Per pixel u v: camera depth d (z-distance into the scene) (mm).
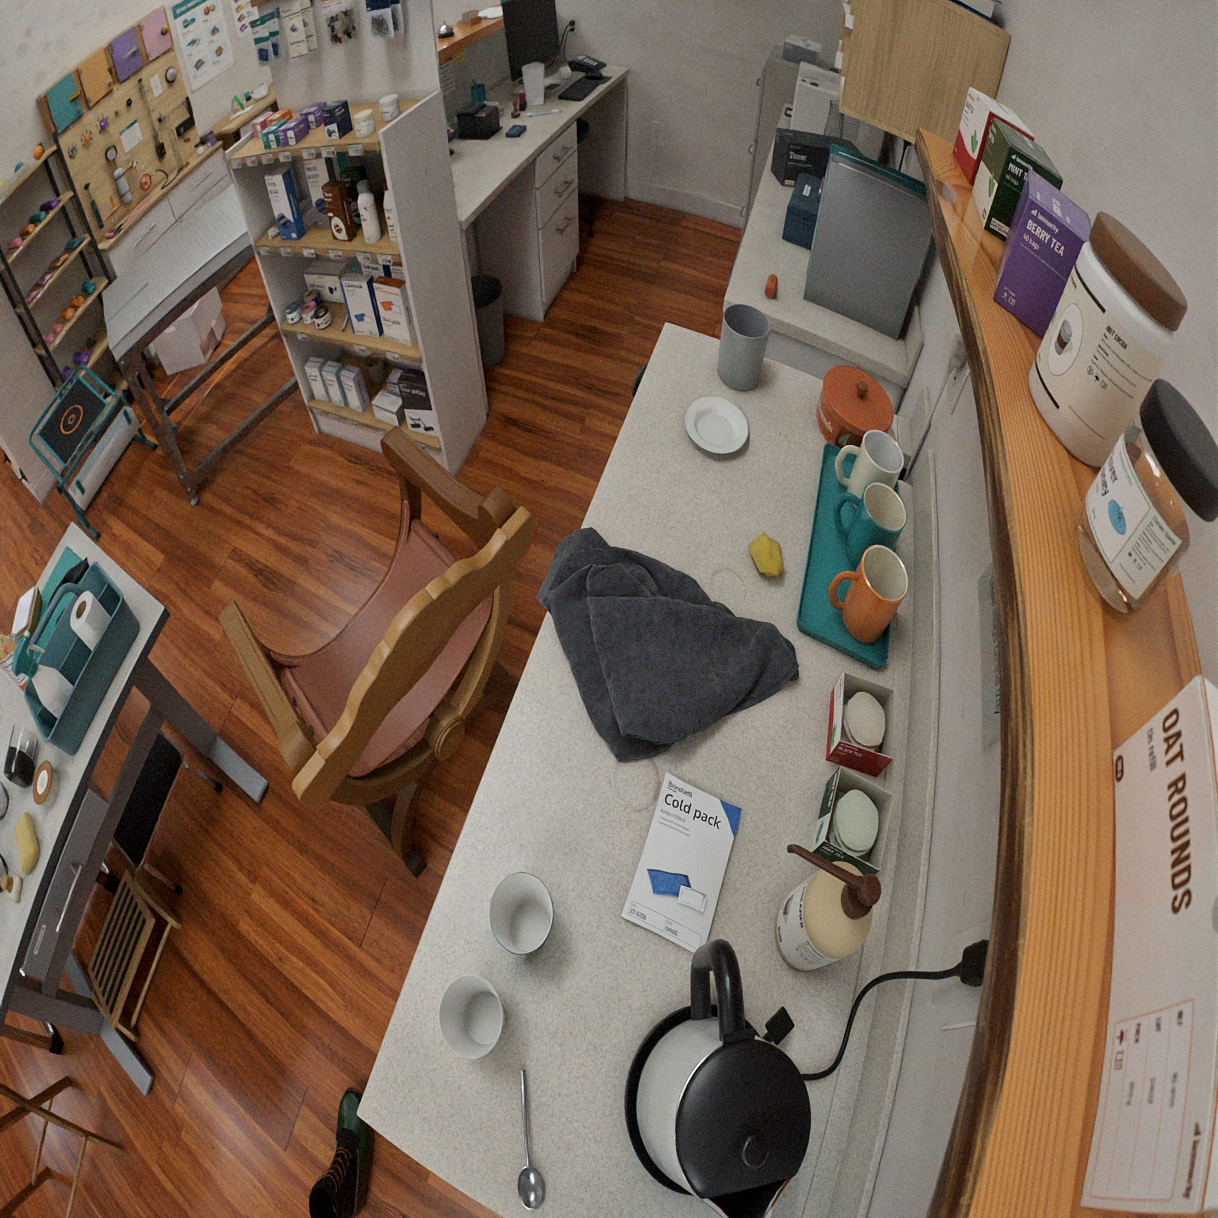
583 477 2168
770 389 1046
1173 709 144
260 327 2650
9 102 1249
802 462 957
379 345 1796
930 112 726
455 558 1417
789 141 1411
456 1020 550
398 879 1503
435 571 1432
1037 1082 131
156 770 1385
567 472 2181
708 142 2855
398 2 1138
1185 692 138
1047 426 287
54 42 1357
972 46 603
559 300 2733
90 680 880
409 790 1366
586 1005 588
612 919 632
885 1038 505
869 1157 430
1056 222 279
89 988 1191
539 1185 489
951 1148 144
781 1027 532
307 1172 1102
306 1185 1084
